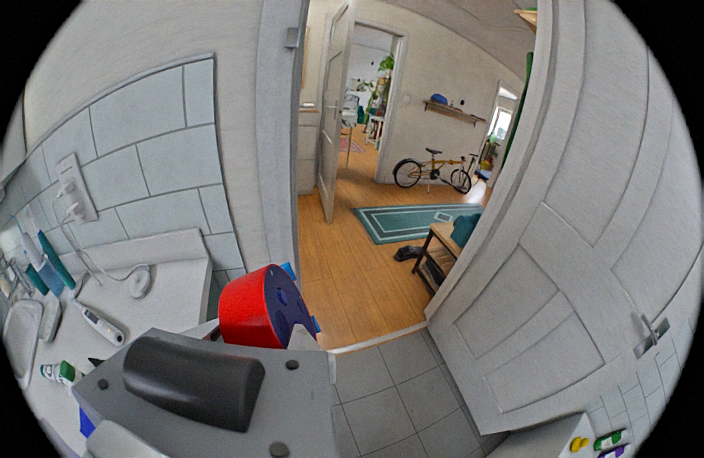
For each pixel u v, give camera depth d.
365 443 0.668
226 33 0.151
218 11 0.119
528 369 0.514
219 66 0.182
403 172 2.815
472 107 2.350
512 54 1.374
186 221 0.305
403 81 1.931
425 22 1.404
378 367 0.996
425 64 1.813
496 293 0.725
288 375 0.076
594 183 0.292
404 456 0.608
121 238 0.256
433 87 2.047
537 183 0.495
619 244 0.221
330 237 1.792
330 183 1.678
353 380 0.929
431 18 1.346
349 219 2.035
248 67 0.200
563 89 0.279
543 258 0.502
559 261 0.440
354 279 1.468
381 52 5.835
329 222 1.936
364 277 1.493
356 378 0.939
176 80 0.161
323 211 2.093
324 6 1.140
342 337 1.120
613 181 0.222
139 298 0.248
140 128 0.175
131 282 0.253
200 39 0.140
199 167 0.260
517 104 2.486
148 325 0.223
